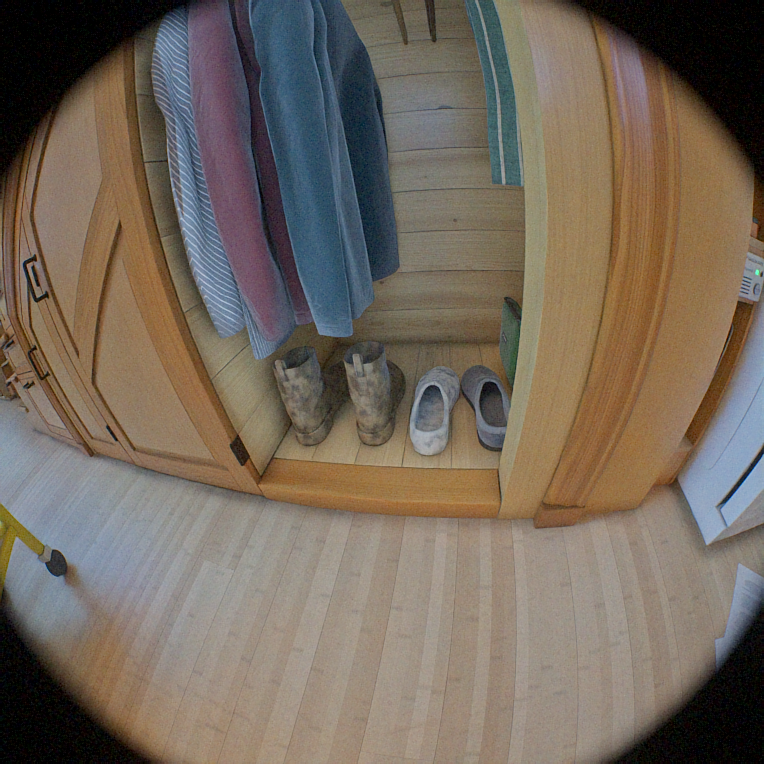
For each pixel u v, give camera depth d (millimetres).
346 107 404
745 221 123
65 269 327
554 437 357
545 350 292
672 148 117
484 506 469
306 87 197
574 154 171
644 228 179
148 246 290
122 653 267
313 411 597
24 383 682
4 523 246
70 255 308
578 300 252
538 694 227
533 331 305
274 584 427
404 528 502
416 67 461
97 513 545
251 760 167
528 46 116
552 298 258
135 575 415
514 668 270
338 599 403
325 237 303
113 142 194
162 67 151
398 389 710
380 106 489
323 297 352
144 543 485
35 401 738
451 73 458
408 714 241
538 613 331
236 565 457
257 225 312
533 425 352
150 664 267
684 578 272
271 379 620
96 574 396
